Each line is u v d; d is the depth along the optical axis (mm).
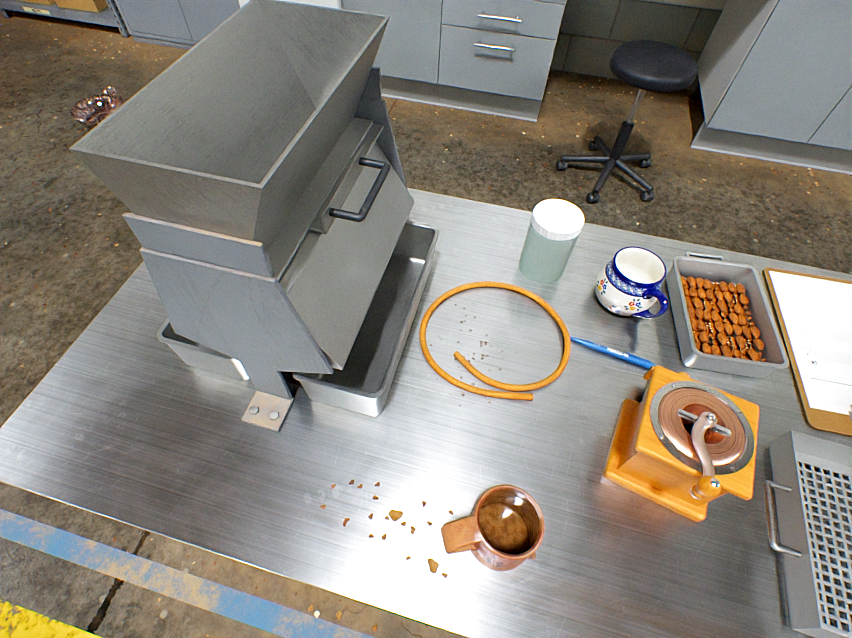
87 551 1250
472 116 2535
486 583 563
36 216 2010
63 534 1274
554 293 833
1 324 1677
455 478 637
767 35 1900
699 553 587
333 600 1195
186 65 485
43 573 1219
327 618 1172
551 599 555
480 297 824
